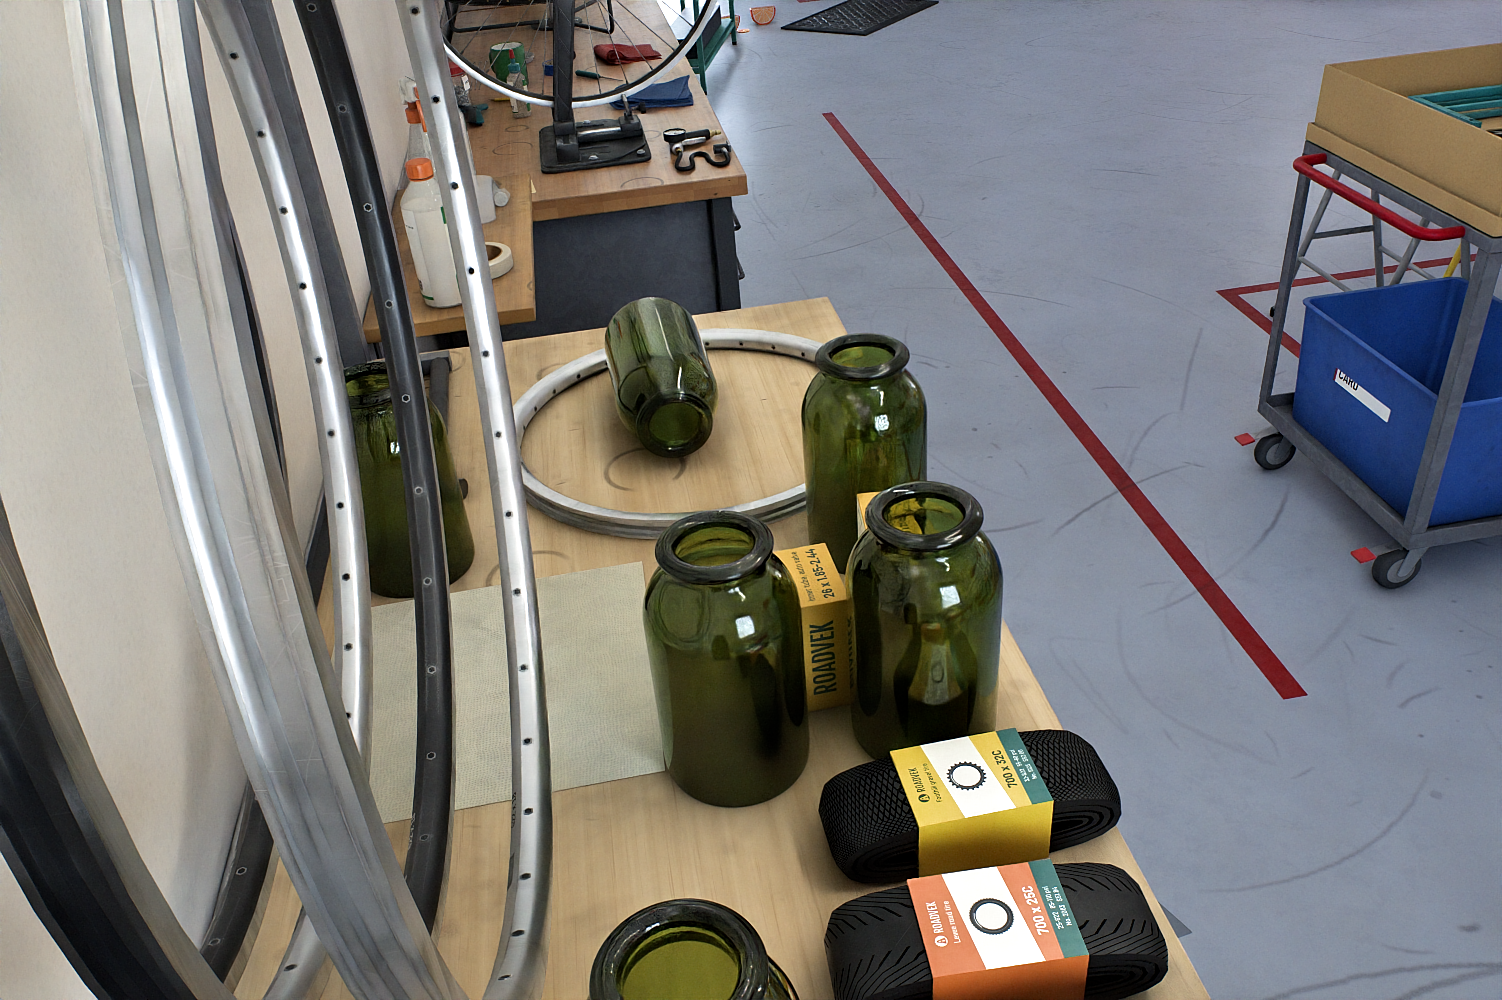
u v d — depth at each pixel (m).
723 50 7.000
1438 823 2.039
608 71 3.023
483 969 0.772
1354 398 2.615
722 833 0.850
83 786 0.283
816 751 0.910
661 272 2.423
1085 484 2.971
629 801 0.882
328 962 0.625
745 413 1.352
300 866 0.306
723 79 6.456
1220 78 5.780
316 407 0.853
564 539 1.170
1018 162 4.991
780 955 0.764
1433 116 2.188
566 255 2.372
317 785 0.302
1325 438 2.757
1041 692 0.945
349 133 0.796
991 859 0.802
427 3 0.754
